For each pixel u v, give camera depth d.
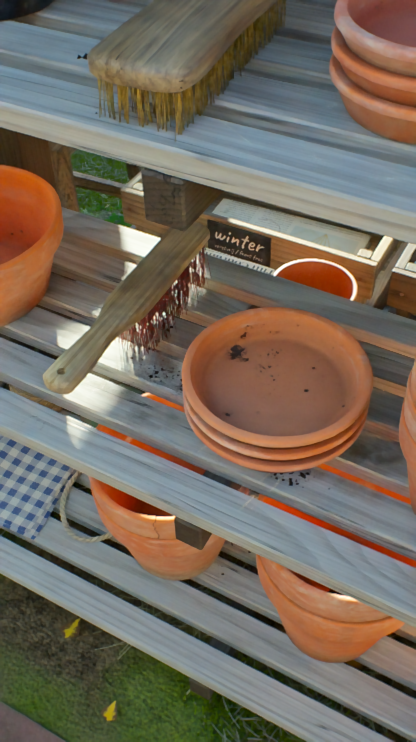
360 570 0.643
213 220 1.213
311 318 0.762
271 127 0.455
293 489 0.701
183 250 0.828
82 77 0.501
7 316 0.851
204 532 0.706
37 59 0.510
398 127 0.411
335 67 0.434
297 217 1.428
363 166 0.408
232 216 1.436
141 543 0.910
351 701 0.922
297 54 0.502
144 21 0.437
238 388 0.732
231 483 0.731
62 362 0.710
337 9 0.415
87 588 1.033
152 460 0.728
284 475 0.712
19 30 0.540
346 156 0.415
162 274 0.800
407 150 0.421
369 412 0.761
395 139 0.423
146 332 0.802
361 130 0.434
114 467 0.723
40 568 1.056
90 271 0.925
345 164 0.410
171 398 0.795
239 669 0.952
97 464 0.726
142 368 0.812
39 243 0.806
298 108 0.453
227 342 0.766
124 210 1.297
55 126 0.458
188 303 0.881
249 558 1.059
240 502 0.693
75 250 0.955
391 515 0.679
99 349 0.725
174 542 0.897
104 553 1.069
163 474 0.716
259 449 0.672
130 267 0.929
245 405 0.717
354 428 0.687
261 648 0.970
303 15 0.545
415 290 1.108
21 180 0.910
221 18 0.439
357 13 0.433
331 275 1.115
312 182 0.399
